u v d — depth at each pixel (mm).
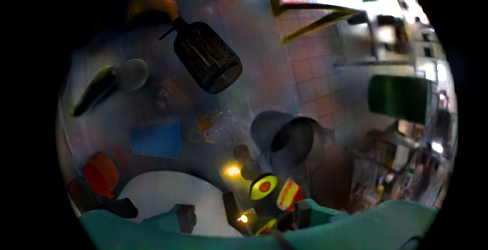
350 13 411
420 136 2332
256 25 291
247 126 339
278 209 436
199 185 287
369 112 1755
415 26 415
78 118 189
